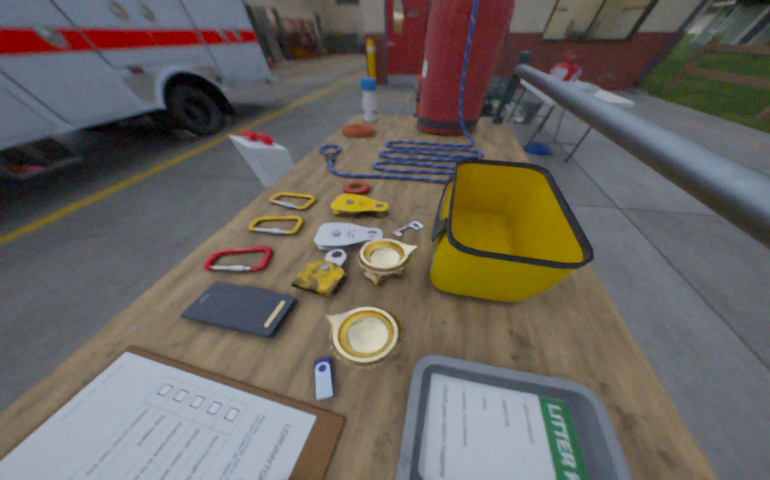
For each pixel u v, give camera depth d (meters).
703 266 1.366
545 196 0.355
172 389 0.264
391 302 0.353
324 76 7.343
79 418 0.245
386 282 0.381
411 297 0.359
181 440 0.231
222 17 2.889
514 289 0.283
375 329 0.274
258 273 0.396
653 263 1.384
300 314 0.338
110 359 0.292
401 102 4.586
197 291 0.369
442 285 0.332
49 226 1.668
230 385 0.267
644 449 0.228
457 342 0.307
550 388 0.252
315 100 4.745
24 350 1.015
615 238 1.553
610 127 0.331
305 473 0.214
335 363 0.288
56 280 1.303
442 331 0.318
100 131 3.284
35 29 1.613
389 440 0.233
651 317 1.123
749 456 0.755
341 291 0.368
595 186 2.075
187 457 0.222
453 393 0.256
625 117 0.320
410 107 4.278
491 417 0.240
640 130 0.287
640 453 0.226
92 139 3.036
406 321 0.330
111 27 1.969
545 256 0.315
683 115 3.816
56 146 1.865
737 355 0.990
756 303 1.179
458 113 0.837
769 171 2.286
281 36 10.575
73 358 0.293
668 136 0.258
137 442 0.230
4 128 1.565
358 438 0.235
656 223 1.673
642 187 2.059
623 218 1.719
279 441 0.230
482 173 0.423
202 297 0.343
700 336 1.053
